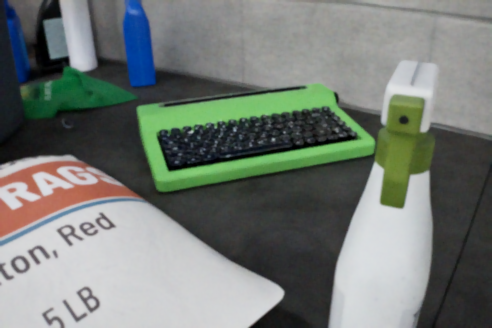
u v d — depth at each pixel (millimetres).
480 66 747
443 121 824
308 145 708
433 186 635
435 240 528
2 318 294
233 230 556
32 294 310
